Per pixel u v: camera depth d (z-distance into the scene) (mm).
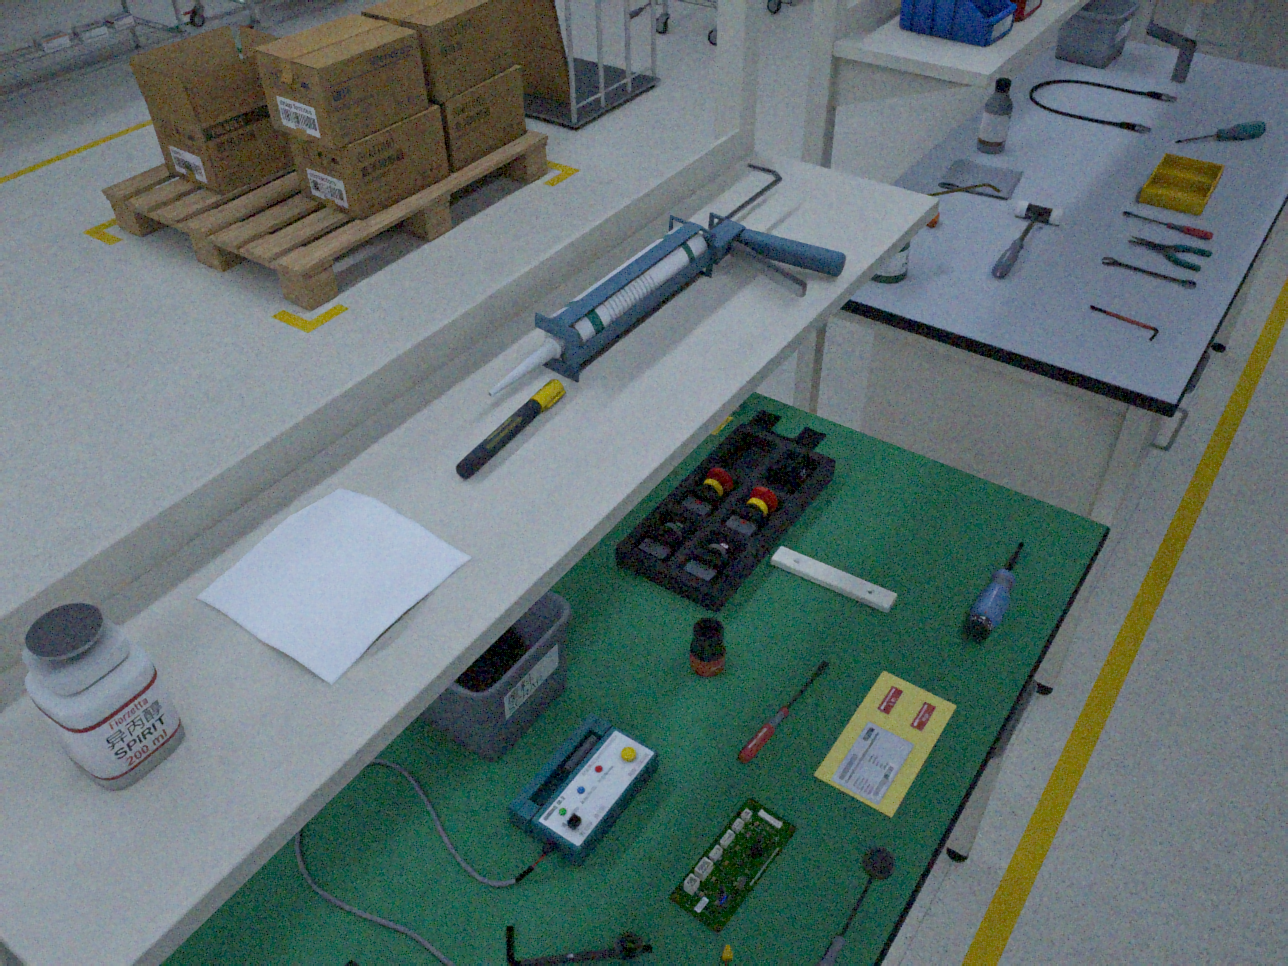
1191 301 1884
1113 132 2429
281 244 3370
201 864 635
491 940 1008
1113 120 2480
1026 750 2106
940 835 1086
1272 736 2125
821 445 1560
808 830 1092
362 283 3478
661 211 1249
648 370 1013
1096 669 2256
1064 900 1872
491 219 3803
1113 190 2211
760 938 1007
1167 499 2655
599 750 1126
